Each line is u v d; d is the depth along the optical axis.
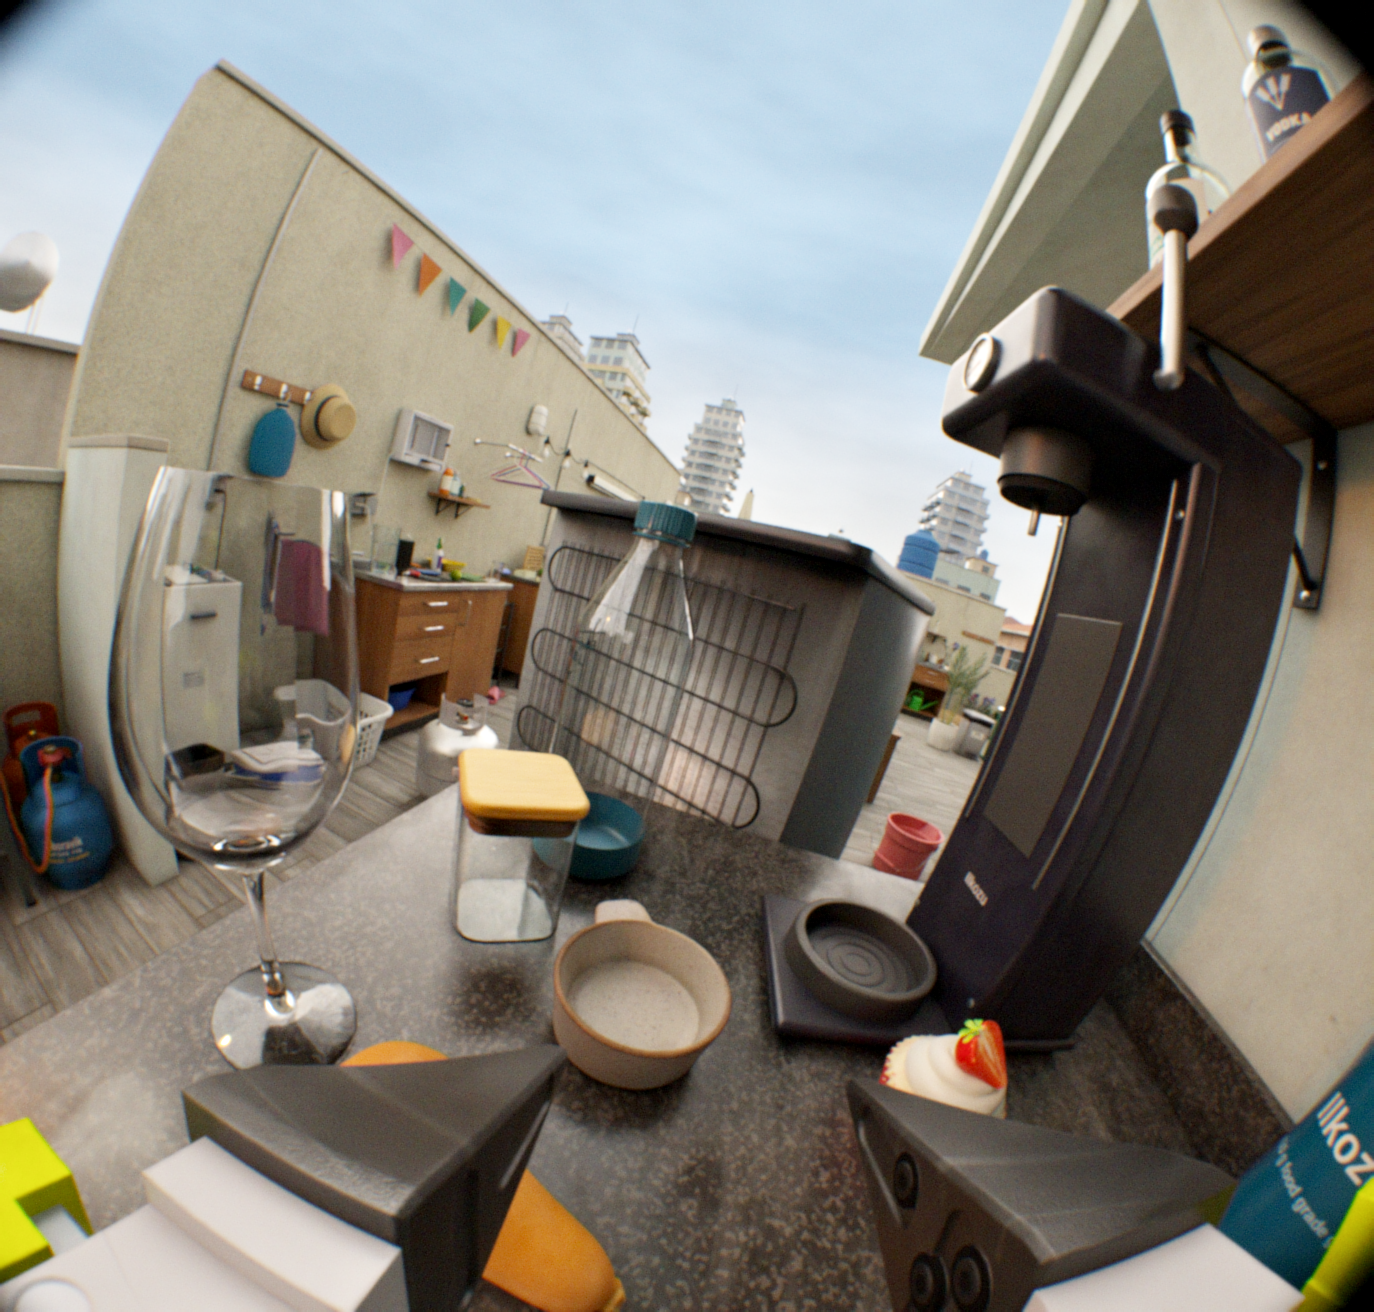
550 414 3.456
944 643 6.822
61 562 0.846
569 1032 0.184
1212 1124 0.118
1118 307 0.207
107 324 0.732
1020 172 0.850
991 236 1.196
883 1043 0.220
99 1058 0.090
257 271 1.118
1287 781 0.181
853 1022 0.230
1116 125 0.454
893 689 0.797
